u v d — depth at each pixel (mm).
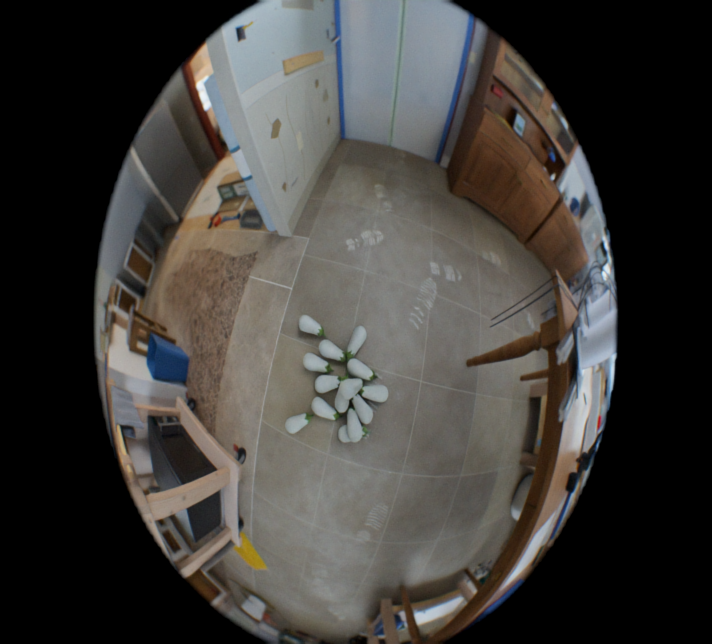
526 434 727
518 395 823
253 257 1098
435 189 1265
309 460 794
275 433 825
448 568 487
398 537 649
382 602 403
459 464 755
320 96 798
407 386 889
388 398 876
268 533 629
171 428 450
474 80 433
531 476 520
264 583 420
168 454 295
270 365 919
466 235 1143
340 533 669
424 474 760
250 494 705
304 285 1034
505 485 644
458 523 628
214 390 865
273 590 402
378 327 968
